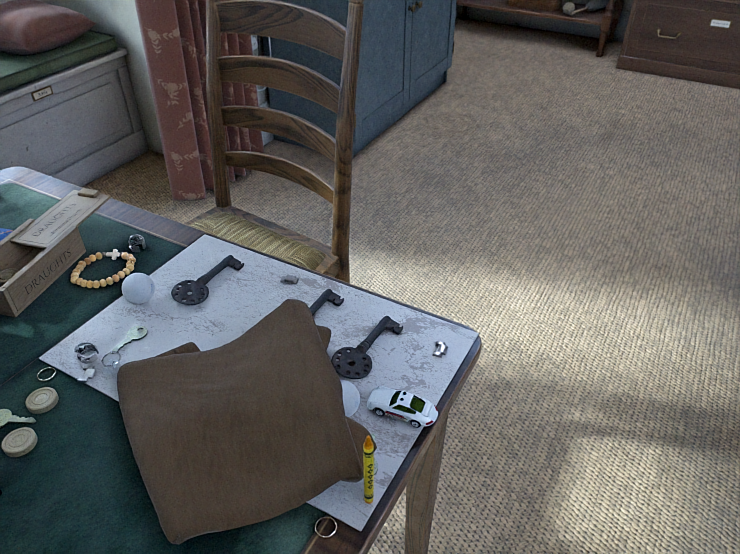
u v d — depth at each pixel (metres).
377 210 2.254
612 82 3.221
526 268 1.980
